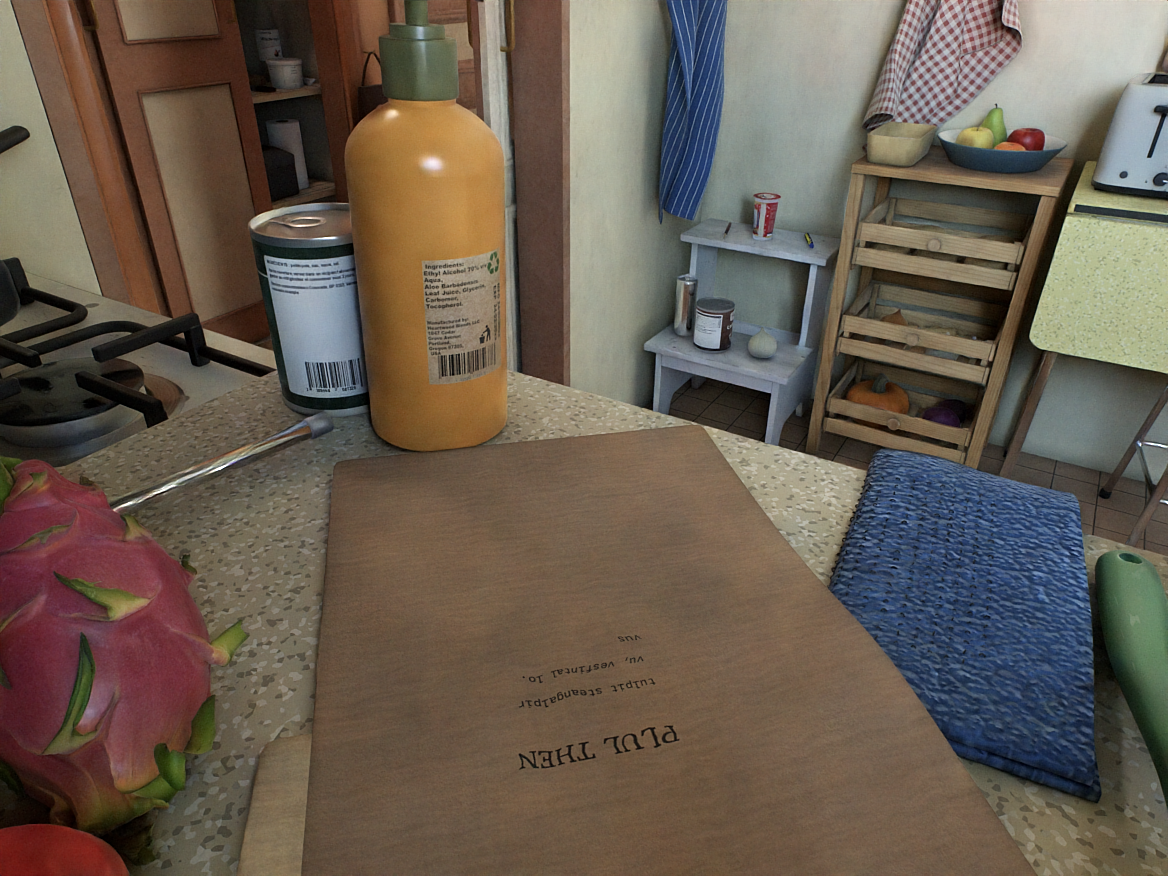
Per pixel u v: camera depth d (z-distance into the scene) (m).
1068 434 2.144
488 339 0.445
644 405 2.424
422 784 0.274
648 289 2.236
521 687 0.311
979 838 0.251
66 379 0.575
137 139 2.267
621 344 2.182
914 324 2.192
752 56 2.151
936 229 2.004
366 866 0.250
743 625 0.334
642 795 0.271
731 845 0.255
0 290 0.315
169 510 0.415
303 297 0.461
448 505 0.413
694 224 2.387
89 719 0.243
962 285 2.099
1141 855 0.262
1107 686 0.321
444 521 0.401
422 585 0.360
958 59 1.845
